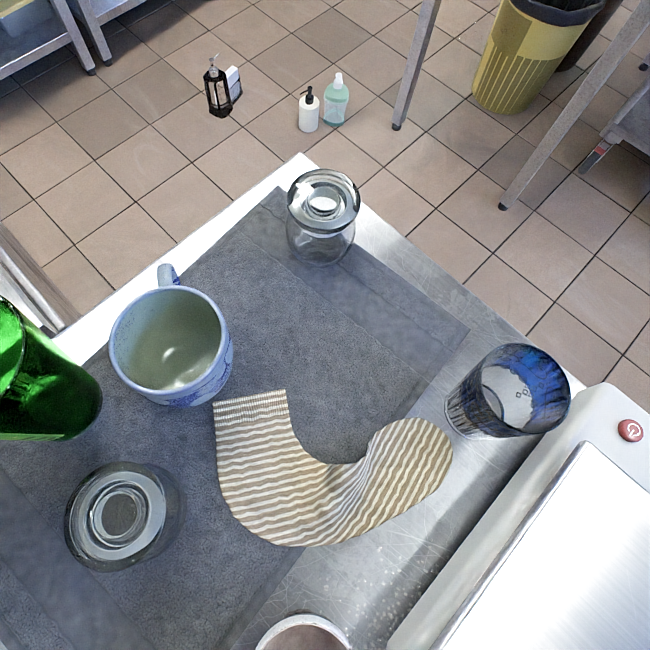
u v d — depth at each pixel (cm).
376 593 34.8
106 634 32.9
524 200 160.8
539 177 165.0
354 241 47.0
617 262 152.1
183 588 34.2
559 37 144.3
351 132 170.5
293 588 34.8
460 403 35.5
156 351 39.6
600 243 154.8
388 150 167.7
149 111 171.6
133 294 43.9
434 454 38.7
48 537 35.2
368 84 180.6
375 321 43.0
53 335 46.9
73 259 146.0
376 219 48.2
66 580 34.1
